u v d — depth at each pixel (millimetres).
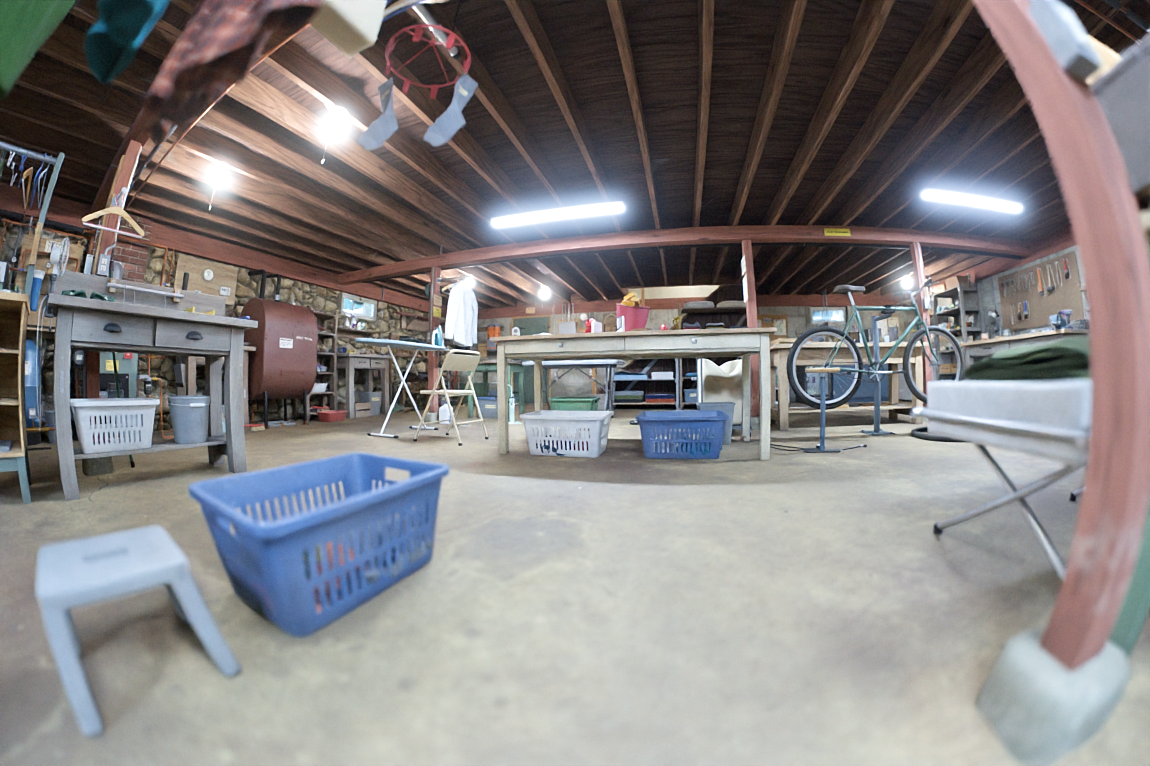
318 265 4317
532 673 547
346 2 621
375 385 5635
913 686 364
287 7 359
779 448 2470
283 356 3329
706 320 6227
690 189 3249
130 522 681
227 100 1387
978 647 373
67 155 736
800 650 547
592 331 2672
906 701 339
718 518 1299
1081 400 335
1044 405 436
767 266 5330
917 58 1187
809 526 1129
